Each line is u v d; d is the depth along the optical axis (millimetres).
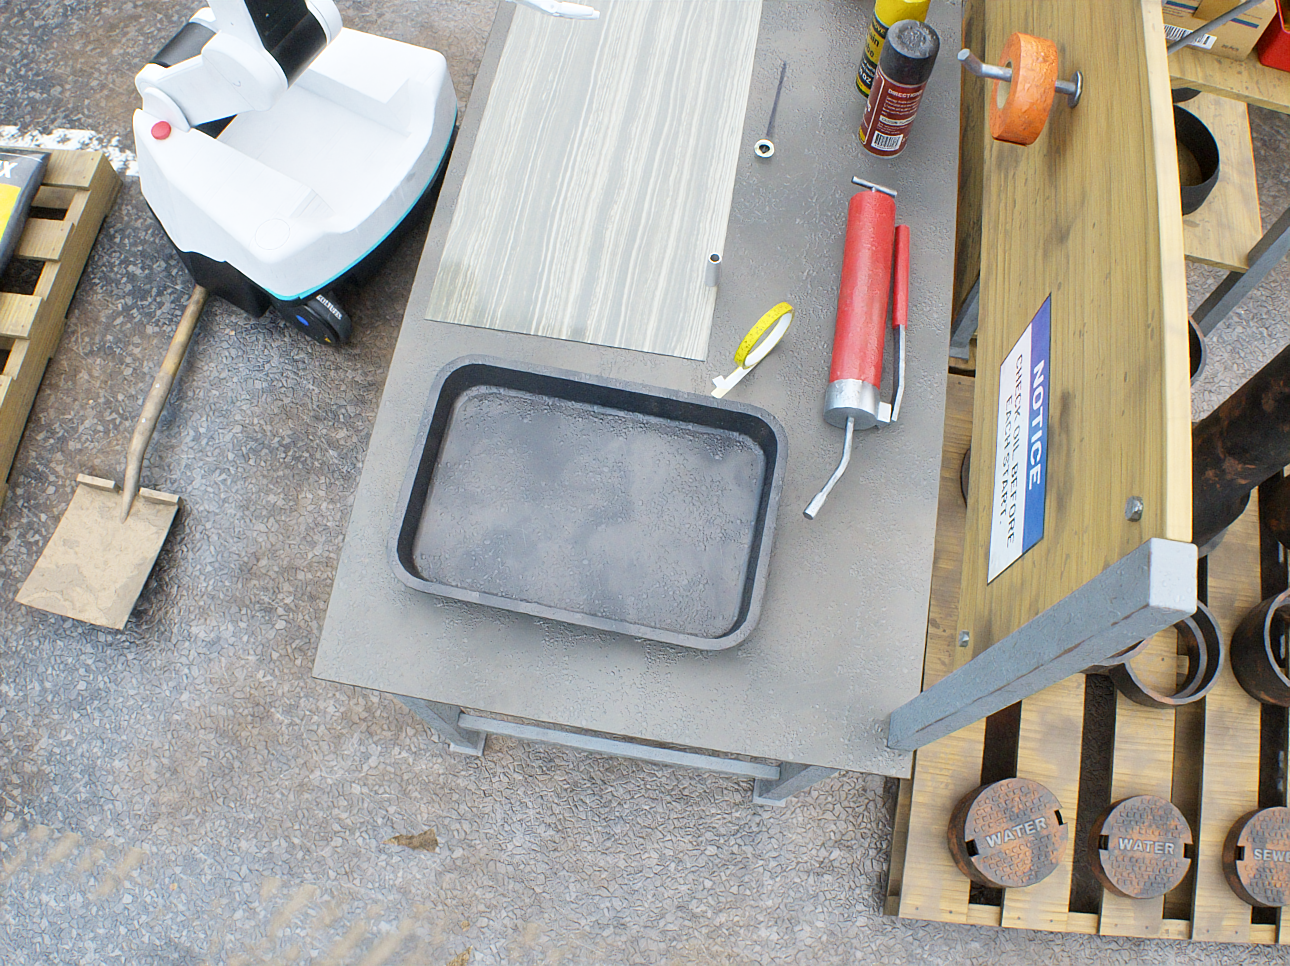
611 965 1887
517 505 1248
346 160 2064
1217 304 1834
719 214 1377
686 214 1376
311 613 2087
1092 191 783
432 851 1947
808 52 1468
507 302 1334
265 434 2204
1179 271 631
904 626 1212
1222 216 1749
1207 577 1997
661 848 1955
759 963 1890
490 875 1936
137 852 1932
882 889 1932
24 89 2507
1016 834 1748
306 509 2154
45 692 2027
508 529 1239
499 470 1262
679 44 1467
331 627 1206
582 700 1184
